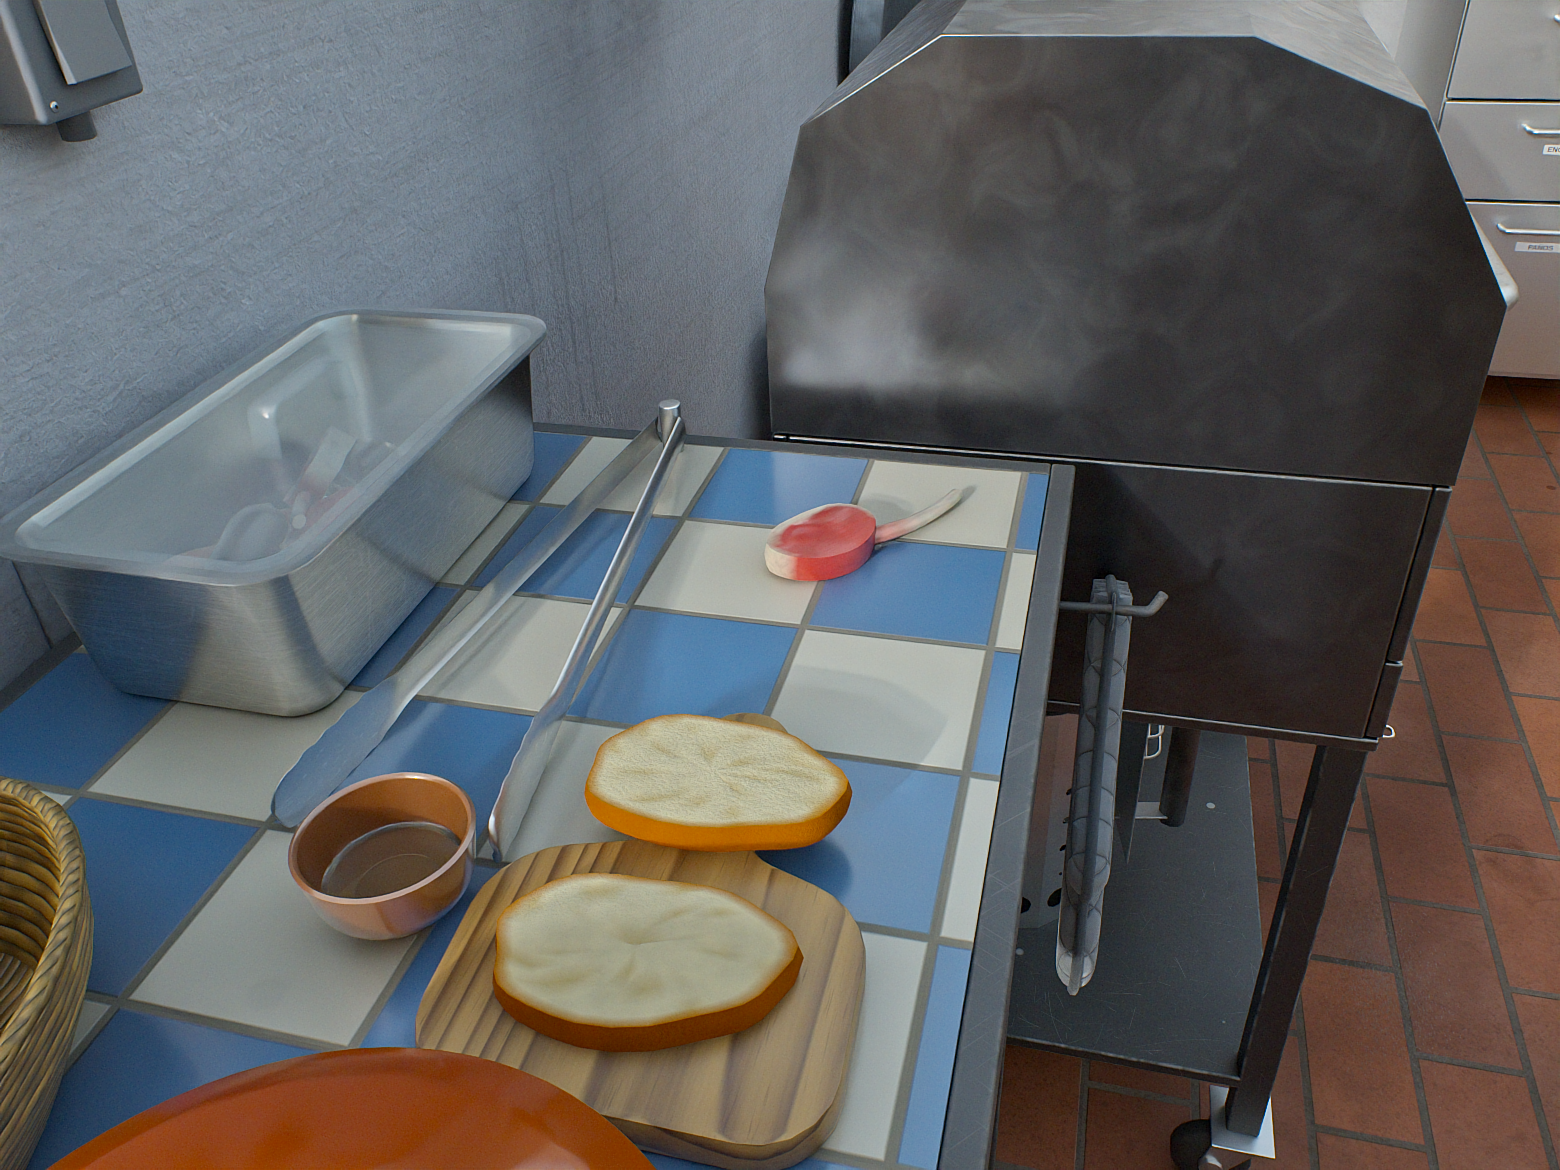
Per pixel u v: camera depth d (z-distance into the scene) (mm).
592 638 660
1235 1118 1230
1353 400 811
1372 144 727
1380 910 1596
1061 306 825
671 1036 442
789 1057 442
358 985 498
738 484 831
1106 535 910
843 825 561
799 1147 420
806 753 555
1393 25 2886
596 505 798
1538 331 2577
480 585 740
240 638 605
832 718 624
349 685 664
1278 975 1111
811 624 693
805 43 2233
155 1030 484
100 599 614
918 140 790
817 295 864
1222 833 1467
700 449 876
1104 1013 1266
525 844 560
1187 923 1358
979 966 494
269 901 538
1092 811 792
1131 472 878
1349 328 787
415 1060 374
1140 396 846
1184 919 1363
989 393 872
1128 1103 1384
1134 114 750
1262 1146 1229
